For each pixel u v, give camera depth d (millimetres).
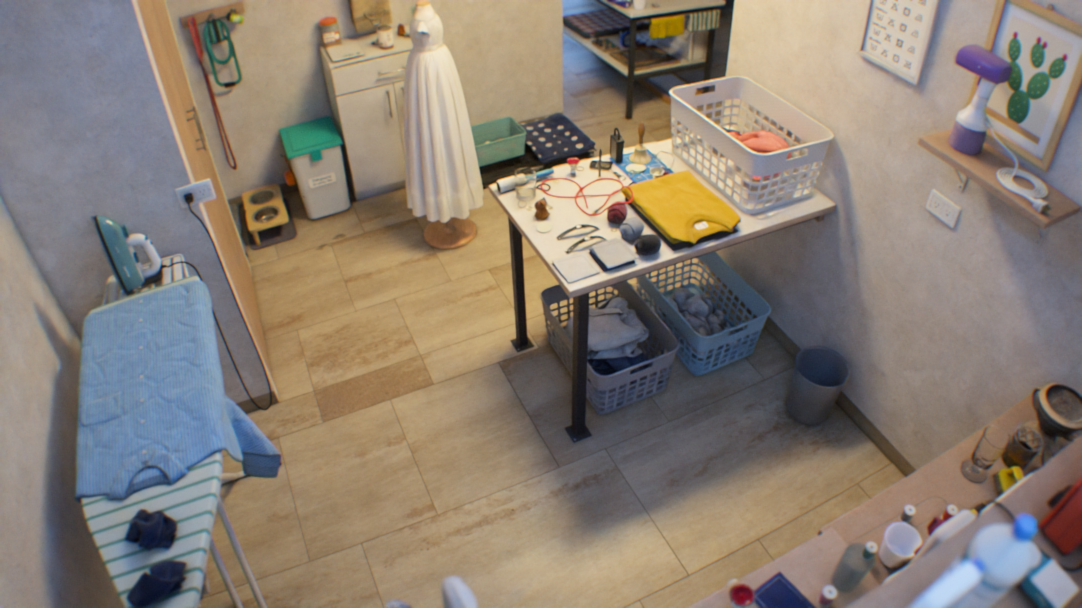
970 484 1604
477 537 2363
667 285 3244
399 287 3355
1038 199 1500
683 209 2327
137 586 1237
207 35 3186
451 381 2904
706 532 2355
